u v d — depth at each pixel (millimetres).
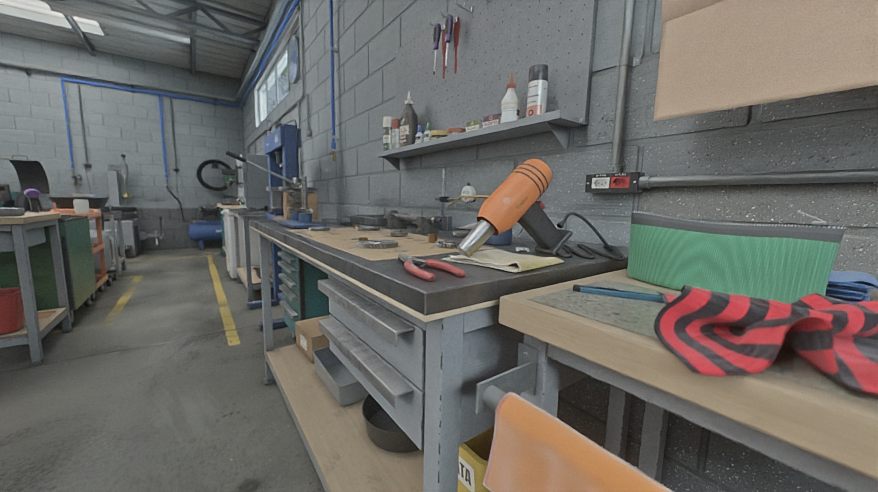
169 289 3571
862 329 312
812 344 259
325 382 1442
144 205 5994
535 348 471
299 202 1388
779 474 671
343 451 1077
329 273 832
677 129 774
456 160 1423
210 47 5246
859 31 452
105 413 1529
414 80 1607
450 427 486
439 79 1449
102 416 1508
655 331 331
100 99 5510
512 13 1111
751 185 677
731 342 316
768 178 634
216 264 4932
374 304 636
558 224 747
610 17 878
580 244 872
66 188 5405
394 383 552
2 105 4925
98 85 5478
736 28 551
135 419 1492
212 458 1278
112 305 3022
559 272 577
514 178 654
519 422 358
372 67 1999
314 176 3070
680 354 292
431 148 1412
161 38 4964
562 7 965
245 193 3395
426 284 449
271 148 2706
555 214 1053
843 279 492
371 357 642
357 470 1003
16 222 1835
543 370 463
